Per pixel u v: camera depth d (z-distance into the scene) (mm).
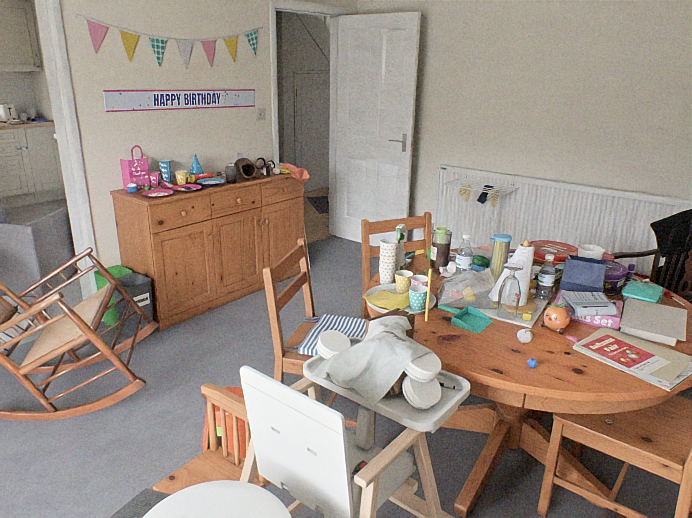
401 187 4671
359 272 4425
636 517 1847
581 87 3809
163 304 3382
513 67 4067
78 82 3087
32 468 2266
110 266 3505
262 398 1319
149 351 3181
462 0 4179
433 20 4368
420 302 1976
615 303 1945
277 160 4430
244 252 3821
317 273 4388
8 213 5887
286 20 6103
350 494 1250
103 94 3209
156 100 3481
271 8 4022
